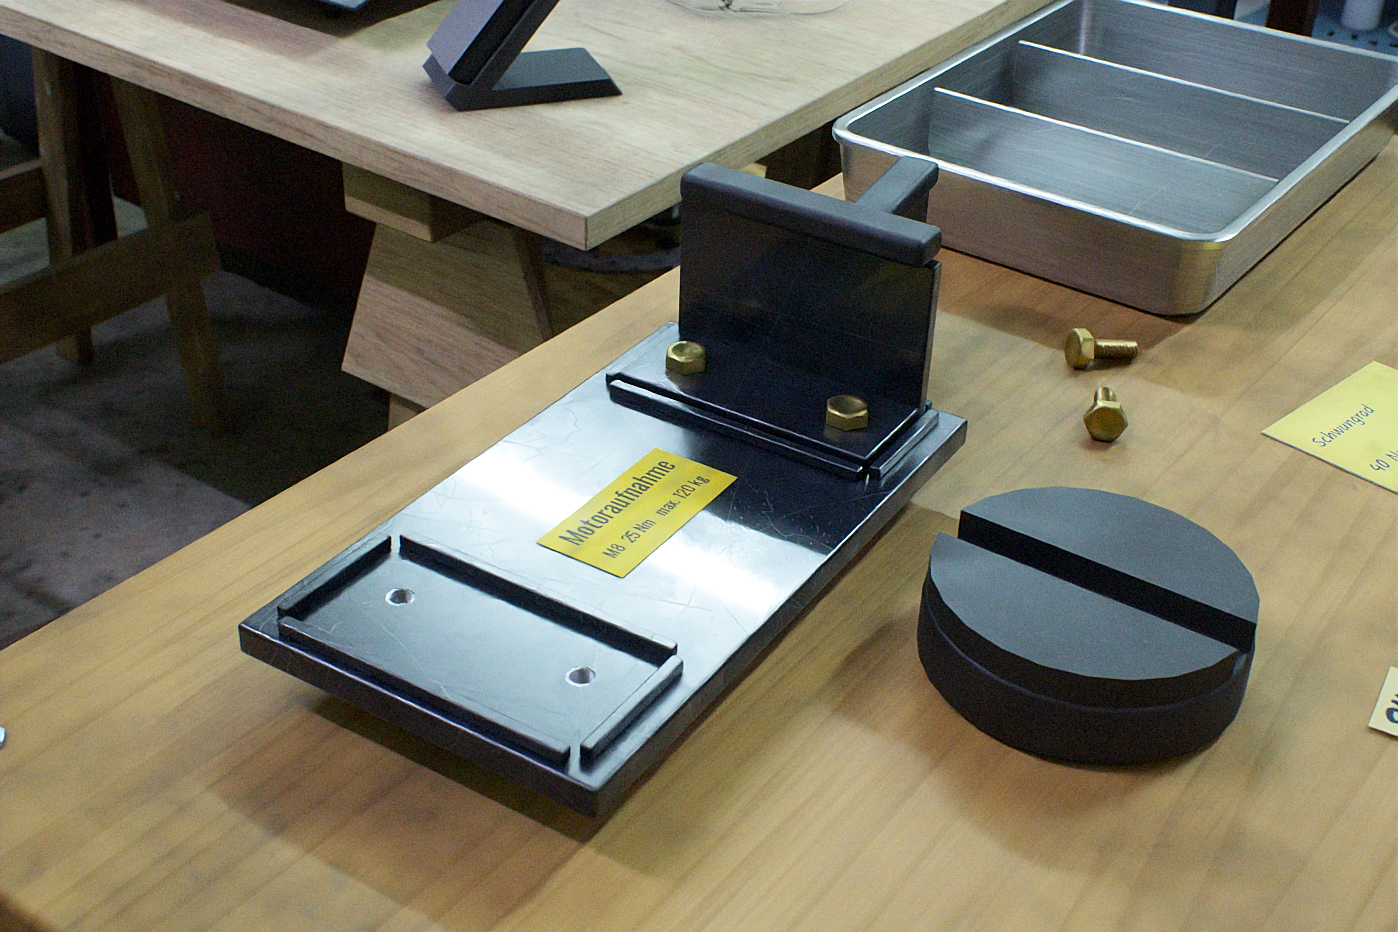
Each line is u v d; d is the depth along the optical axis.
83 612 0.525
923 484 0.566
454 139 1.005
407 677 0.459
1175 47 0.901
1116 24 0.915
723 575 0.507
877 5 1.227
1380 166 0.840
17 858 0.444
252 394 2.253
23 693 0.495
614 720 0.447
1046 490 0.542
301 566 0.547
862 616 0.536
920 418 0.576
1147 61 0.912
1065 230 0.707
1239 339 0.693
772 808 0.466
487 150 0.994
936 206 0.739
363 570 0.503
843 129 0.753
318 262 2.284
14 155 2.830
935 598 0.500
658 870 0.446
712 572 0.508
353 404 2.242
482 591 0.497
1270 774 0.485
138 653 0.510
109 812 0.457
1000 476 0.604
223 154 2.306
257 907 0.432
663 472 0.550
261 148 2.257
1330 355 0.684
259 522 0.566
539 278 1.105
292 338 2.378
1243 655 0.493
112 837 0.450
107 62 1.114
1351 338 0.697
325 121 1.019
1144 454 0.620
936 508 0.587
